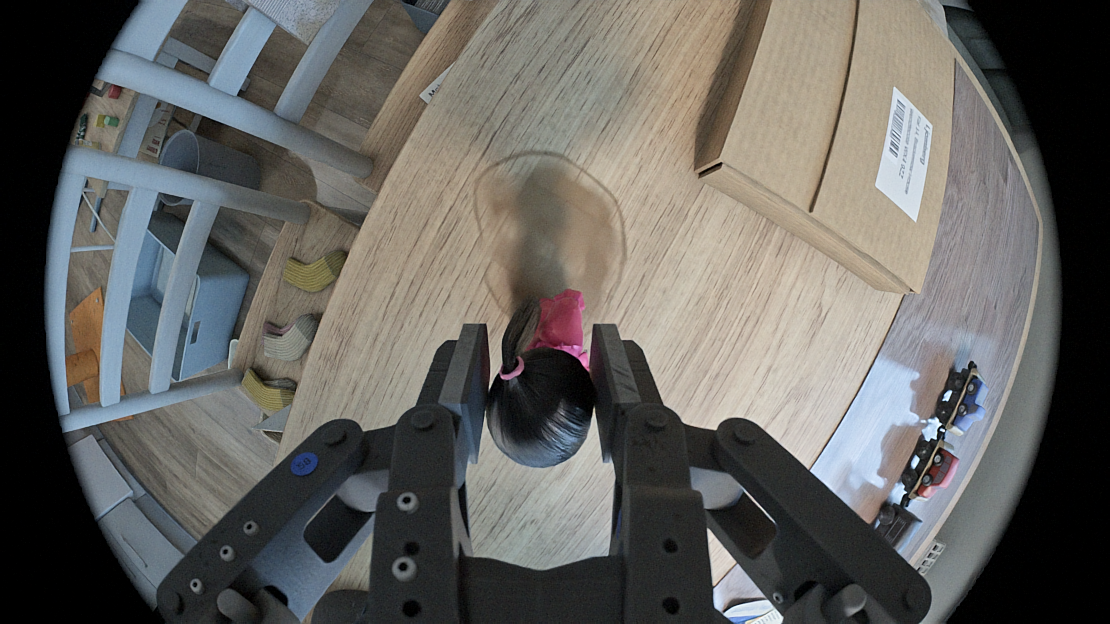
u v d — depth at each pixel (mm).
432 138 216
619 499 78
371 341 230
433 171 218
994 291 239
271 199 416
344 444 65
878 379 243
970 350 245
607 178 222
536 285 228
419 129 215
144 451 1015
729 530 69
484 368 107
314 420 236
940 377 246
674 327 234
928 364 244
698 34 211
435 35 471
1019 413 288
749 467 62
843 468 252
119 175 197
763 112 182
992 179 225
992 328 244
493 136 217
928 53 173
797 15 174
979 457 269
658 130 219
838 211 187
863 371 243
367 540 249
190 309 945
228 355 975
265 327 503
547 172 220
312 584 53
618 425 82
